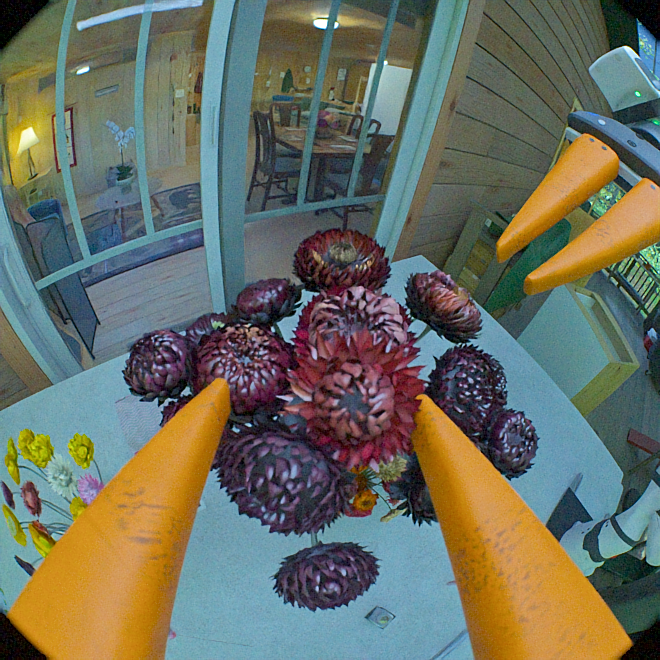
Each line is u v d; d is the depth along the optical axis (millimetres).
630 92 75
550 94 1136
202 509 499
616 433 1684
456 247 1624
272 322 165
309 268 145
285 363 118
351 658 315
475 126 1070
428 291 142
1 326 437
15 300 481
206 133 568
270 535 493
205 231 771
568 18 558
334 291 133
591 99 1462
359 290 122
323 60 567
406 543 515
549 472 652
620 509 1186
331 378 92
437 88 811
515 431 132
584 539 401
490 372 135
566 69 987
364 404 98
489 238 1536
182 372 129
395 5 471
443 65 732
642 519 270
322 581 87
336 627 370
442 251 1730
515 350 966
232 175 705
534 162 1652
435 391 129
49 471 179
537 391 853
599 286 3620
